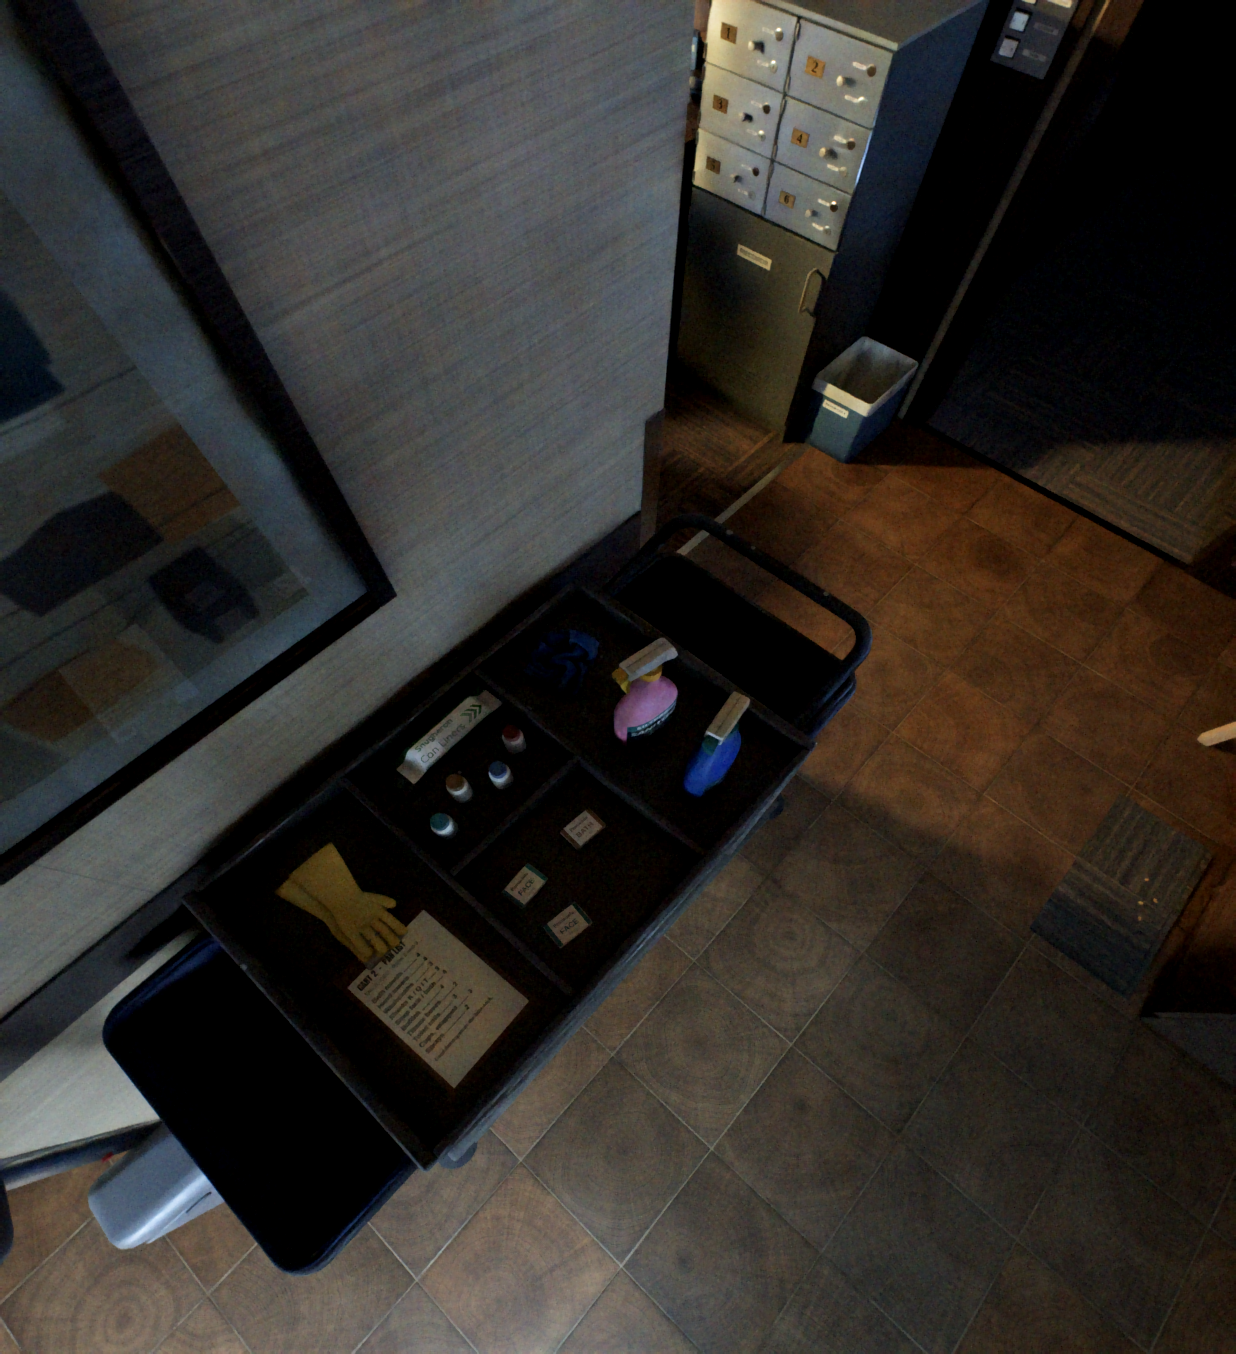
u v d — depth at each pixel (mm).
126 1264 1585
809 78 1769
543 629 1223
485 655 1141
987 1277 1600
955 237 2207
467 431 840
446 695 1122
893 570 2494
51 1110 1187
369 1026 939
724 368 2658
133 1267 1583
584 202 741
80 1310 1548
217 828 1001
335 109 513
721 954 1904
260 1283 1574
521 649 1205
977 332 2489
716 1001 1851
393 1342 1533
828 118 1806
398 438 767
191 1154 904
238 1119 1041
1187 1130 1737
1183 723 2241
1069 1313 1574
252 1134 1030
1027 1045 1816
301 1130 1140
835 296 2239
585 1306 1565
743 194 2108
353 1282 1578
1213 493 2683
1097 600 2450
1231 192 3603
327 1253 866
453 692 1133
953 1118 1740
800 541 2545
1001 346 3045
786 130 1895
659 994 1856
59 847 797
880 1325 1559
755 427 2800
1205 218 3505
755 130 1949
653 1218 1639
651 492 1315
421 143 575
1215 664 2341
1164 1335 1559
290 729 974
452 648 1156
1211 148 3532
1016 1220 1649
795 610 2410
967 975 1890
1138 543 2567
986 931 1943
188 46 431
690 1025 1824
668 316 988
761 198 2080
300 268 569
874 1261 1610
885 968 1895
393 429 753
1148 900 1984
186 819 935
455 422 815
